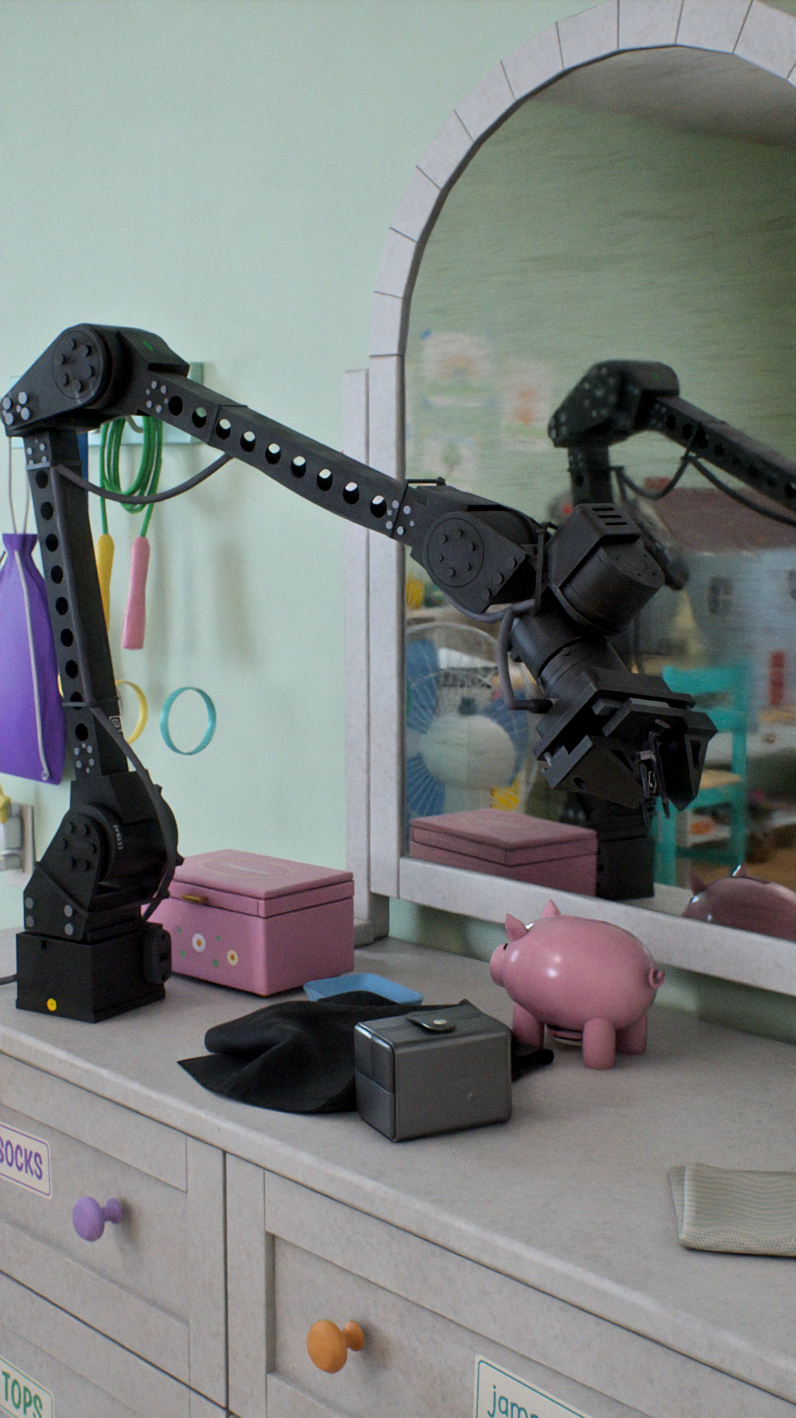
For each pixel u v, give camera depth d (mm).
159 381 1470
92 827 1531
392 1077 1263
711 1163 1234
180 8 2032
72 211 2224
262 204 1953
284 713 1995
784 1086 1391
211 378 2045
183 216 2059
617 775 1193
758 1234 1088
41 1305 1548
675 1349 1015
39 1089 1522
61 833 1555
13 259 2333
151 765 2194
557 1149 1260
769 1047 1488
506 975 1473
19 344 2338
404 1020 1315
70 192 2224
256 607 2017
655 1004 1634
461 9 1713
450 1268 1159
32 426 1537
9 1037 1537
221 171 2001
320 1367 1215
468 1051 1285
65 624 1562
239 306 1997
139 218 2122
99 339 1477
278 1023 1436
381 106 1804
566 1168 1225
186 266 2062
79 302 2229
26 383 1527
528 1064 1419
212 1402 1372
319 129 1876
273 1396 1311
